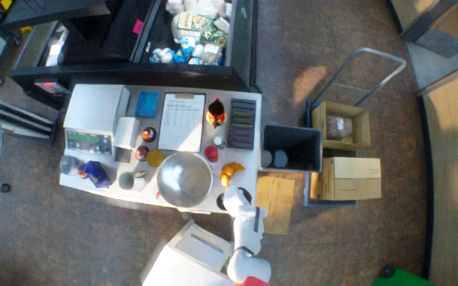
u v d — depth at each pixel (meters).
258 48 2.100
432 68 2.206
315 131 1.280
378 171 1.258
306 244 1.666
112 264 1.563
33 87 1.228
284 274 1.599
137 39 1.038
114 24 0.948
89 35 0.911
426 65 2.208
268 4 2.273
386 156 1.871
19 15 0.613
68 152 0.943
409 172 1.837
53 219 1.621
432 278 1.414
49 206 1.648
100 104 0.900
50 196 1.673
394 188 1.794
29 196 1.654
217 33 1.301
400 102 2.030
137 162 0.947
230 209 0.590
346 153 1.661
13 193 1.645
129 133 0.901
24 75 1.022
